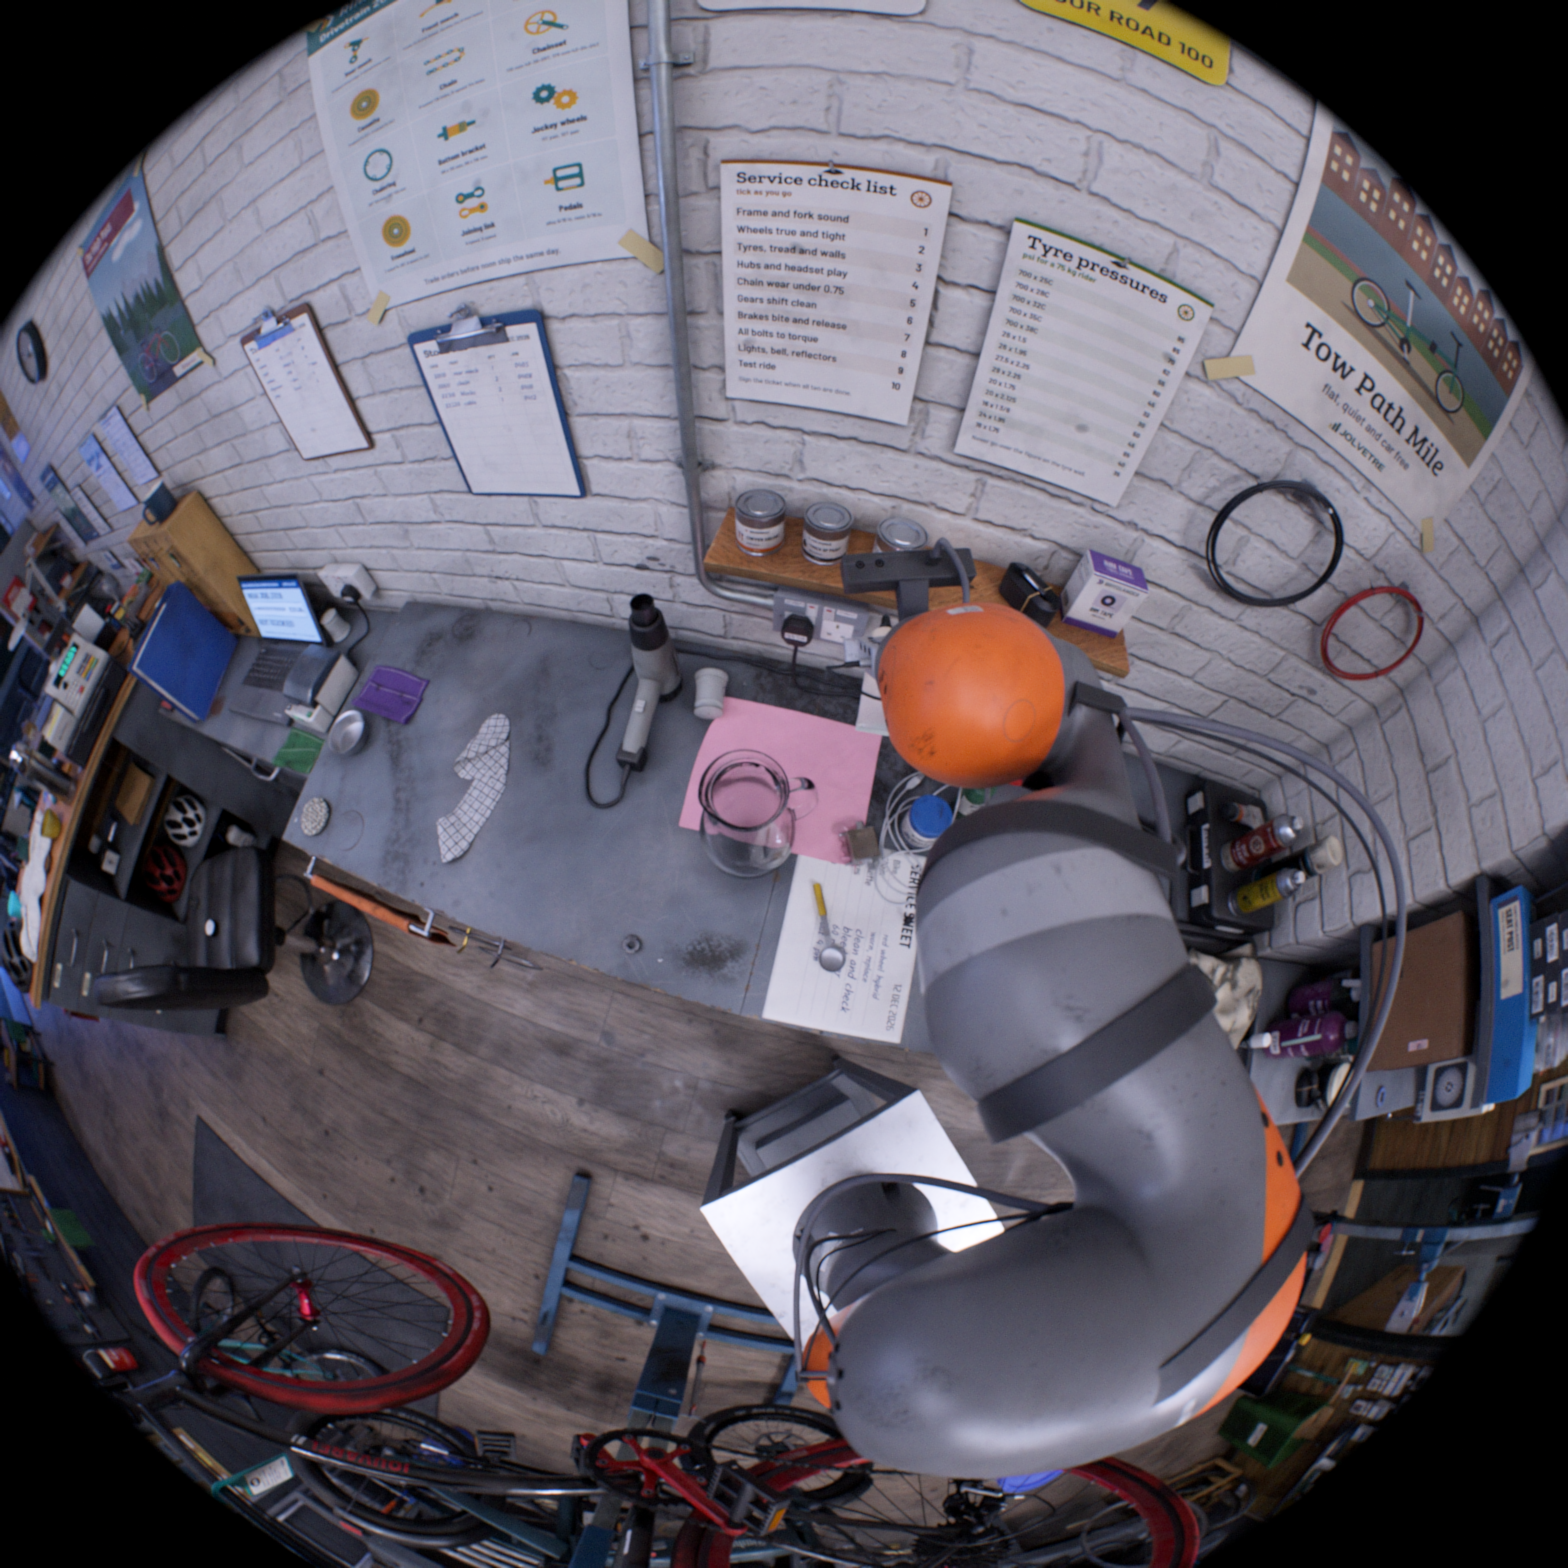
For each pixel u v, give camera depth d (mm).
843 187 283
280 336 418
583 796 911
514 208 318
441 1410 910
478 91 153
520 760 936
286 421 591
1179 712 801
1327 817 666
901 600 476
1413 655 416
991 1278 134
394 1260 674
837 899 846
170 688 891
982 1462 71
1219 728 271
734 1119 1435
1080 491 519
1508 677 211
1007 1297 123
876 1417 103
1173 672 726
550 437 638
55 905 661
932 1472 78
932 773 337
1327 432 278
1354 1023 512
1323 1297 806
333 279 359
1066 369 392
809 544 647
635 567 880
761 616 926
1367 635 456
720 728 960
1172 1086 153
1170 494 475
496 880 851
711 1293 1276
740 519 630
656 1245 1344
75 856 888
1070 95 115
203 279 249
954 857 251
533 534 846
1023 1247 147
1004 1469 68
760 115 221
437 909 828
